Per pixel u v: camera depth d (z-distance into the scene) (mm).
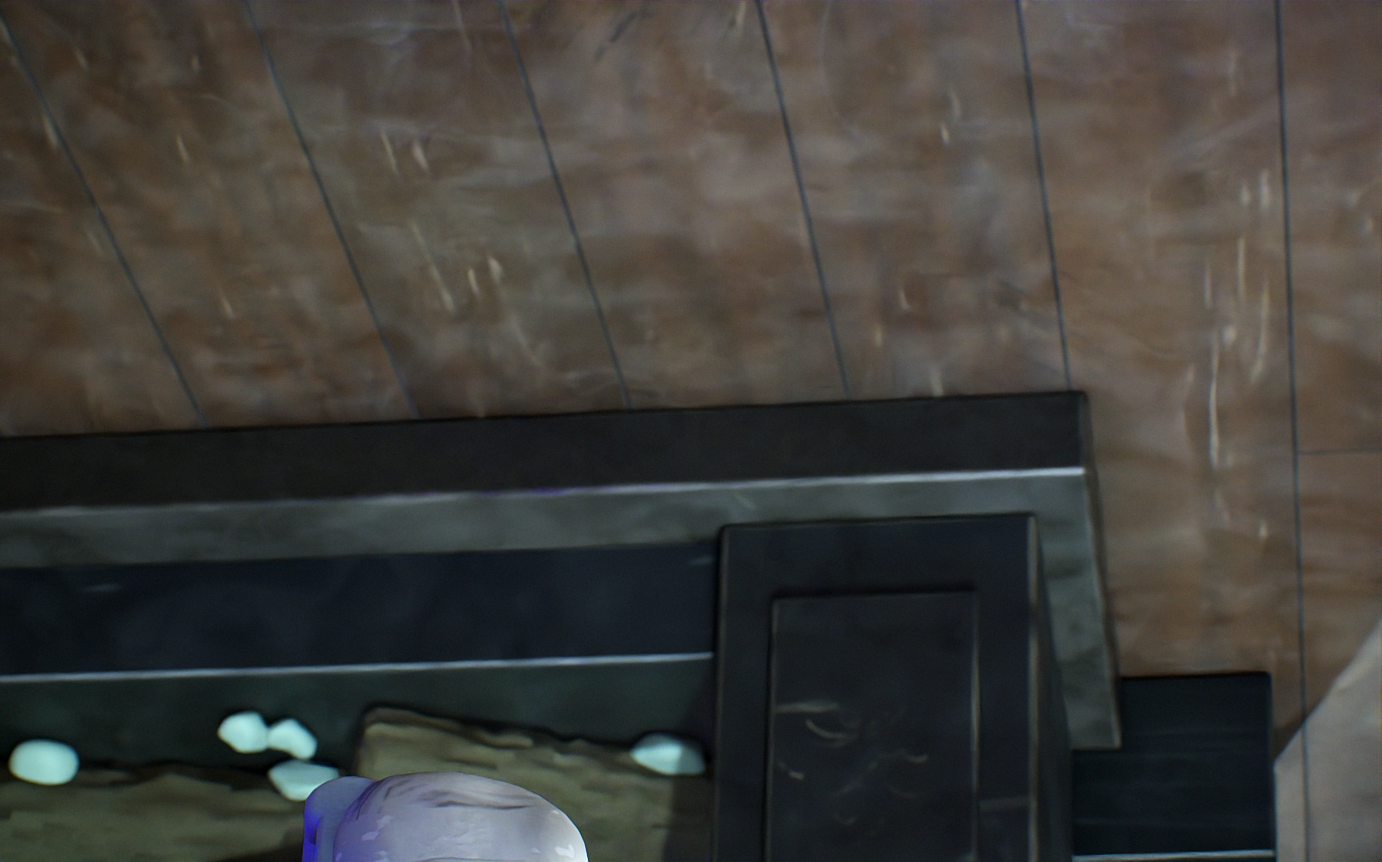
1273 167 1908
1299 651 2351
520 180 1944
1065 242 1973
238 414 2154
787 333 2059
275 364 2106
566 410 2137
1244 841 2321
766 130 1898
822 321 2047
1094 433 2136
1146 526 2224
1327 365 2066
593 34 1835
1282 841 2590
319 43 1849
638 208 1962
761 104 1879
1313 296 2008
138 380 2126
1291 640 2339
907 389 2104
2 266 2031
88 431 2176
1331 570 2262
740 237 1981
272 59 1862
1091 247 1976
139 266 2026
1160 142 1893
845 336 2059
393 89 1880
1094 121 1880
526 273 2018
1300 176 1914
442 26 1834
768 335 2061
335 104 1892
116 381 2128
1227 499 2194
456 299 2042
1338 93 1852
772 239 1981
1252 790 2336
